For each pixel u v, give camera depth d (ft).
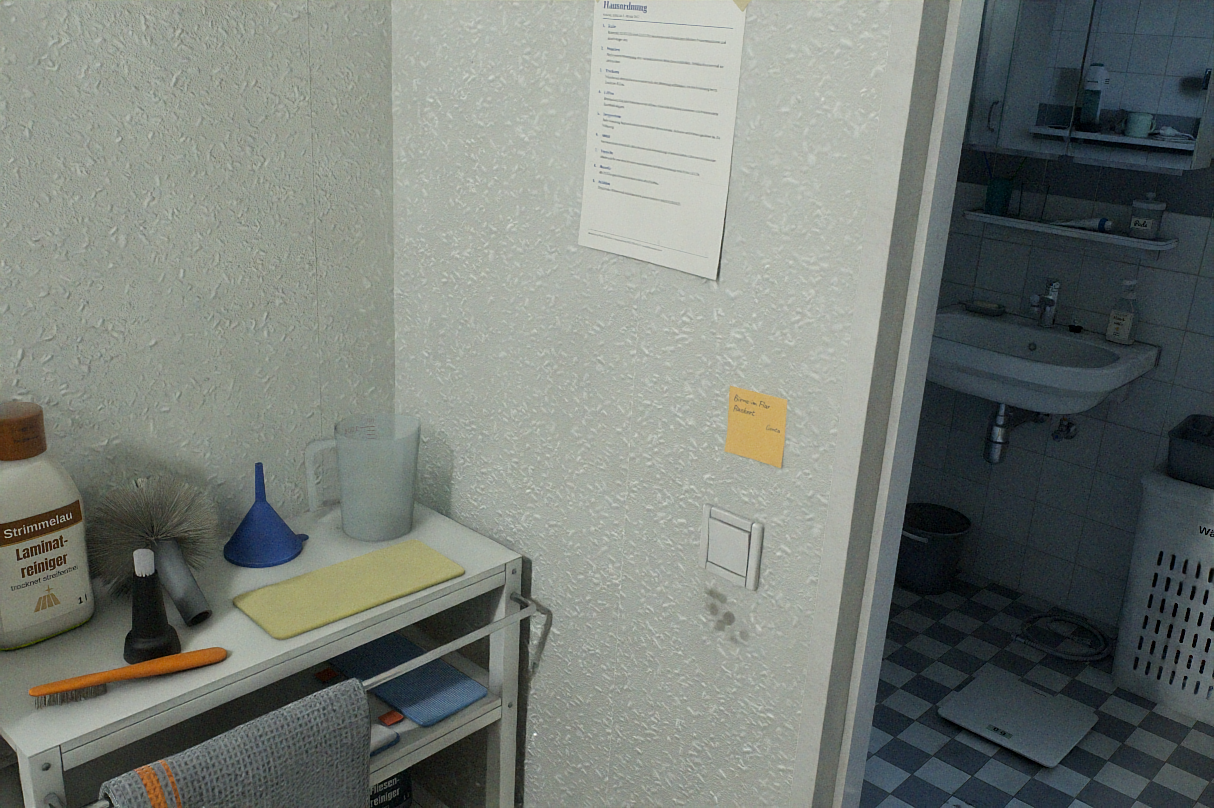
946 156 3.529
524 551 5.071
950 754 8.737
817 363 3.776
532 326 4.719
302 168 4.809
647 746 4.772
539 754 5.313
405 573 4.700
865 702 4.209
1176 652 9.685
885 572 4.029
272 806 3.958
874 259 3.542
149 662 3.896
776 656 4.171
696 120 3.907
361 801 4.287
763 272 3.850
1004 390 9.510
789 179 3.701
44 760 3.534
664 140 4.022
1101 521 10.632
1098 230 9.813
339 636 4.302
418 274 5.184
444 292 5.079
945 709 9.176
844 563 3.866
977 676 9.821
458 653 5.448
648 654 4.648
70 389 4.328
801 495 3.937
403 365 5.415
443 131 4.852
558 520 4.864
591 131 4.255
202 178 4.492
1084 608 10.927
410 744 4.759
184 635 4.193
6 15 3.824
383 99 5.014
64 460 4.385
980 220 10.351
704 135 3.897
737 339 3.987
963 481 11.537
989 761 8.678
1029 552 11.200
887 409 3.784
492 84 4.580
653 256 4.158
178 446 4.729
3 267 4.032
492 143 4.654
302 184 4.829
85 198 4.178
